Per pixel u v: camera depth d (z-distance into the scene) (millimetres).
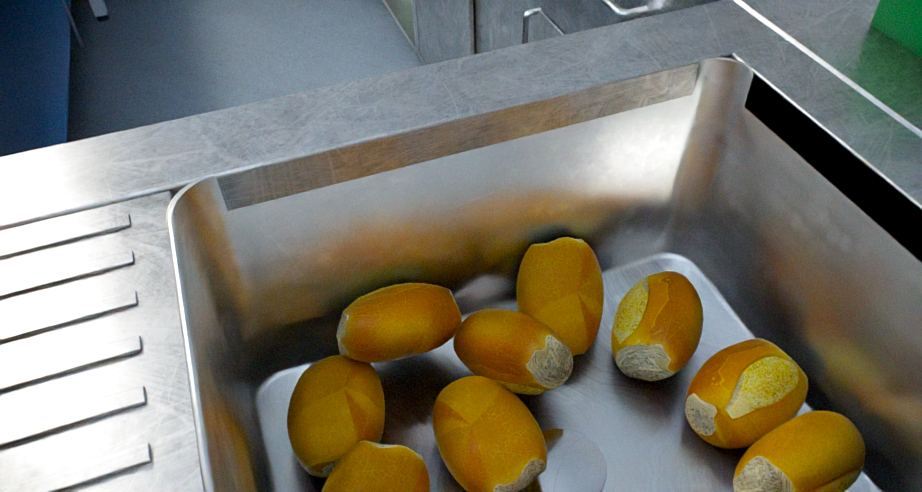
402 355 667
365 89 645
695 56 674
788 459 573
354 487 567
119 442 408
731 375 657
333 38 2492
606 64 667
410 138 610
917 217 533
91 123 2169
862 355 624
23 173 571
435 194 661
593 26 1090
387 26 2543
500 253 748
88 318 471
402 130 603
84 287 490
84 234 521
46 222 535
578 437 686
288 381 737
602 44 691
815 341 676
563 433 689
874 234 575
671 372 683
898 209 547
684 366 742
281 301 680
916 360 569
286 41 2483
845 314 630
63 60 1973
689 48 684
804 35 697
